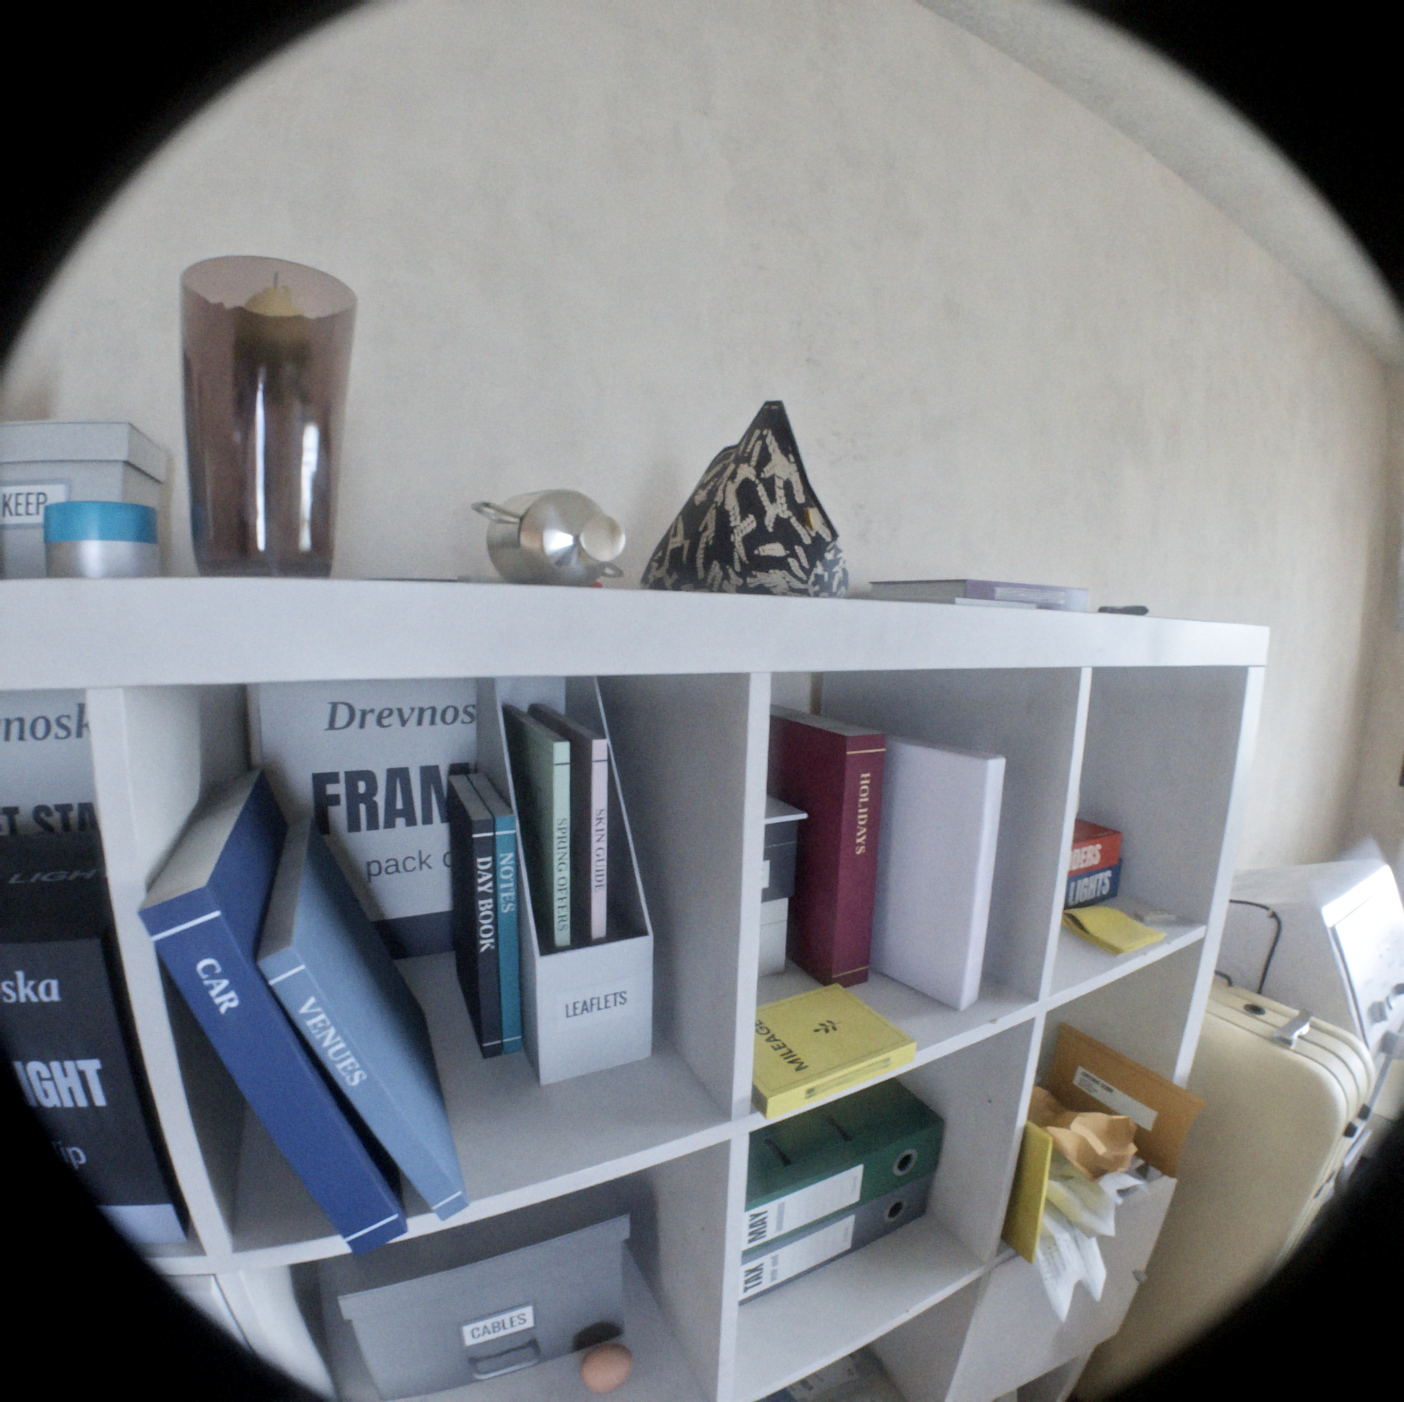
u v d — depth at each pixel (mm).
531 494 412
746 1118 501
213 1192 333
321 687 633
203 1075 363
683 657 418
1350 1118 783
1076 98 1096
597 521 357
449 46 645
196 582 295
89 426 440
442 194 676
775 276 875
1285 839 1953
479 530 753
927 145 960
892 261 959
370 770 664
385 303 671
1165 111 1070
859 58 883
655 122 768
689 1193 570
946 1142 770
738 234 842
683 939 556
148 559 344
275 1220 369
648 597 402
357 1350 566
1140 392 1281
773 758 752
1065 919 820
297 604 317
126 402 575
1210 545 1480
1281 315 1560
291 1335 420
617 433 810
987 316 1060
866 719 876
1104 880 898
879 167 925
